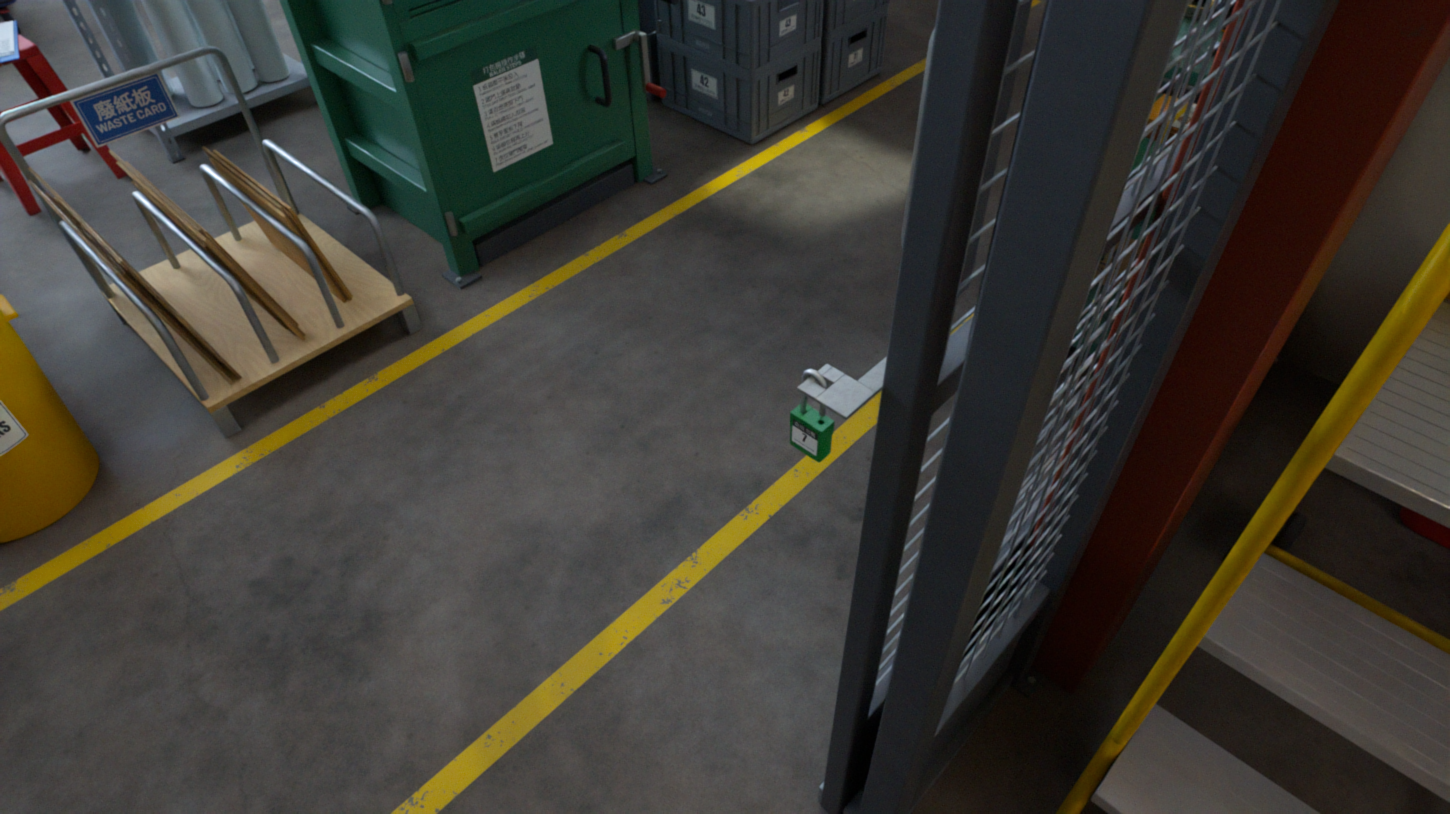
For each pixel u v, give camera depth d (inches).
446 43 87.65
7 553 78.64
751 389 91.34
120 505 82.22
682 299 101.91
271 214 89.81
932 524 34.49
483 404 90.57
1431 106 72.55
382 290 97.12
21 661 71.14
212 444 87.40
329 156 126.20
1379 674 47.09
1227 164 36.26
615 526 79.41
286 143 129.06
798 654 70.23
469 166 98.11
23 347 76.13
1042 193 23.23
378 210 116.17
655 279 104.65
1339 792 62.00
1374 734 44.84
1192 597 73.15
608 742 65.53
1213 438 46.58
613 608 73.50
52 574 76.94
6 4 152.71
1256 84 33.93
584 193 113.52
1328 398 88.82
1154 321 42.47
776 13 116.06
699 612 73.07
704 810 61.99
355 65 96.15
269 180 121.96
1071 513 53.37
